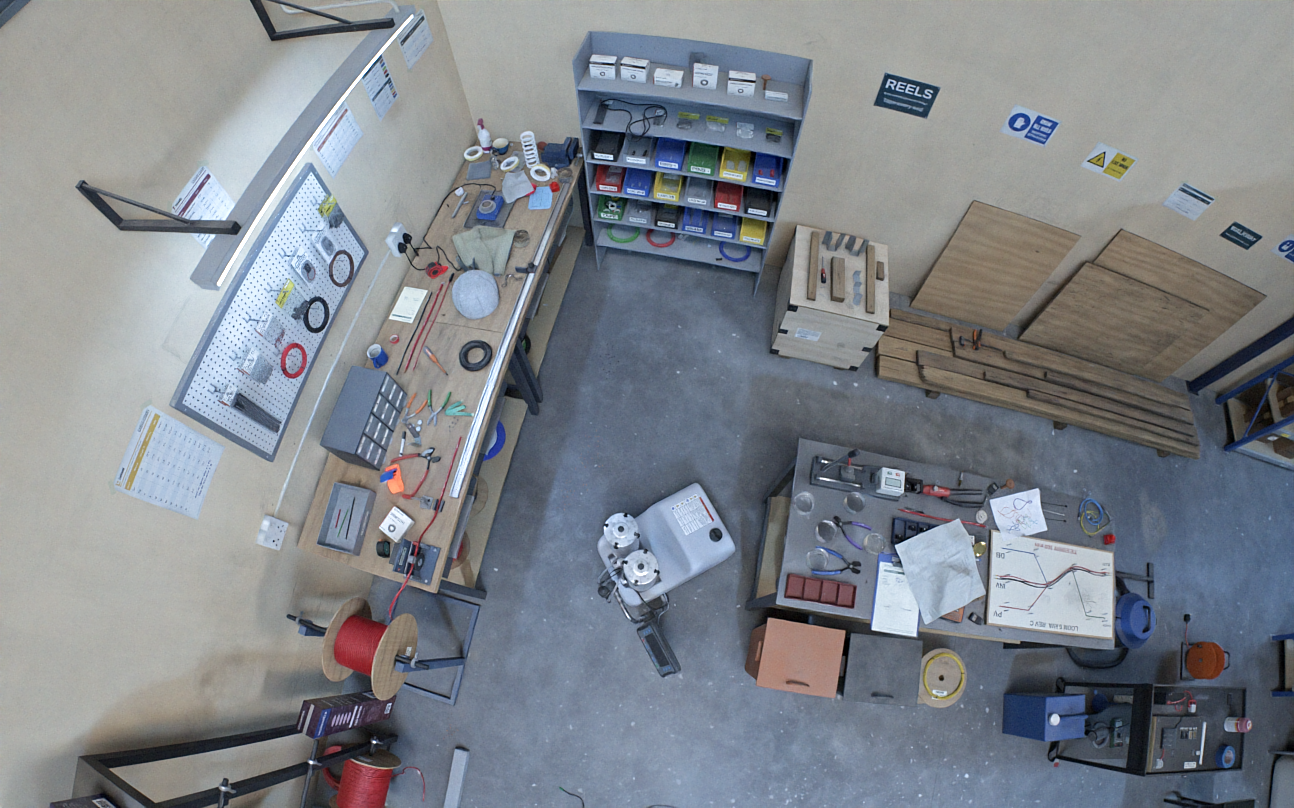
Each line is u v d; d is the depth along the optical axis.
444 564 2.281
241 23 1.315
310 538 2.301
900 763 2.649
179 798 1.199
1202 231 2.253
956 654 2.623
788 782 2.652
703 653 2.933
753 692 2.844
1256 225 2.015
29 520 1.008
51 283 0.984
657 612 2.762
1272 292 2.328
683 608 3.028
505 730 2.795
